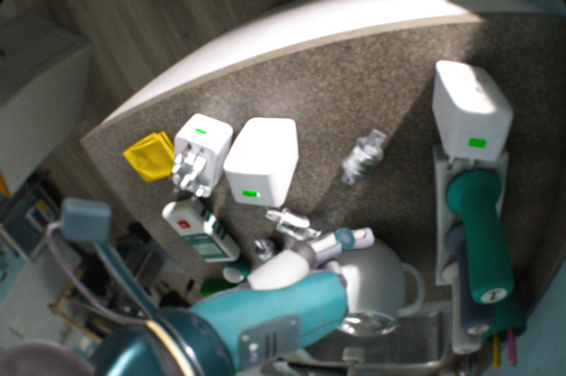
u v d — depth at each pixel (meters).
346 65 0.231
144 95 0.409
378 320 0.287
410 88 0.228
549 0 0.153
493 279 0.161
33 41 1.026
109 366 0.095
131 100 0.443
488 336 0.336
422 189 0.297
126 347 0.105
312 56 0.233
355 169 0.270
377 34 0.205
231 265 0.463
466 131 0.164
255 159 0.243
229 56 0.351
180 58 1.243
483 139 0.163
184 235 0.429
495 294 0.165
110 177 0.427
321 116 0.272
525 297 0.330
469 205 0.220
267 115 0.285
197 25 1.111
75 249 3.003
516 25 0.154
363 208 0.338
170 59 1.255
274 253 0.411
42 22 1.110
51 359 0.082
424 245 0.355
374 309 0.285
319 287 0.181
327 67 0.237
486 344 0.542
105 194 2.233
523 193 0.258
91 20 1.145
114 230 2.650
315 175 0.323
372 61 0.222
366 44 0.213
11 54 0.907
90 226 0.119
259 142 0.260
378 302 0.287
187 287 2.228
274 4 0.989
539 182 0.241
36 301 2.335
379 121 0.259
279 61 0.243
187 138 0.274
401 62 0.215
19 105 0.923
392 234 0.356
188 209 0.384
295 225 0.351
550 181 0.234
